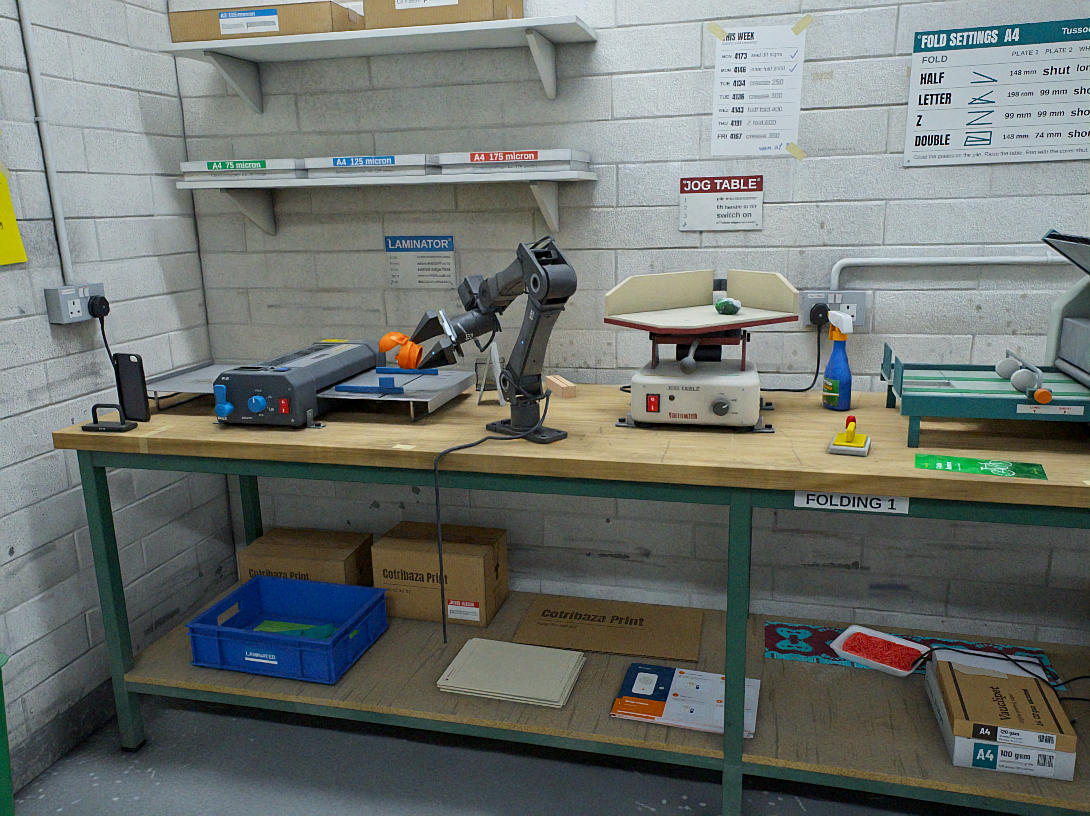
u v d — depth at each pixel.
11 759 2.058
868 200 2.146
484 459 1.744
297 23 2.144
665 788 2.026
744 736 1.835
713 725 1.867
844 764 1.757
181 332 2.575
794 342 2.269
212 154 2.550
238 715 2.358
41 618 2.120
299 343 2.630
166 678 2.137
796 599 2.436
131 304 2.372
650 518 2.486
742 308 2.037
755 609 2.473
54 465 2.138
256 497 2.685
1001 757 1.722
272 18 2.154
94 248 2.237
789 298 1.935
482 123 2.333
